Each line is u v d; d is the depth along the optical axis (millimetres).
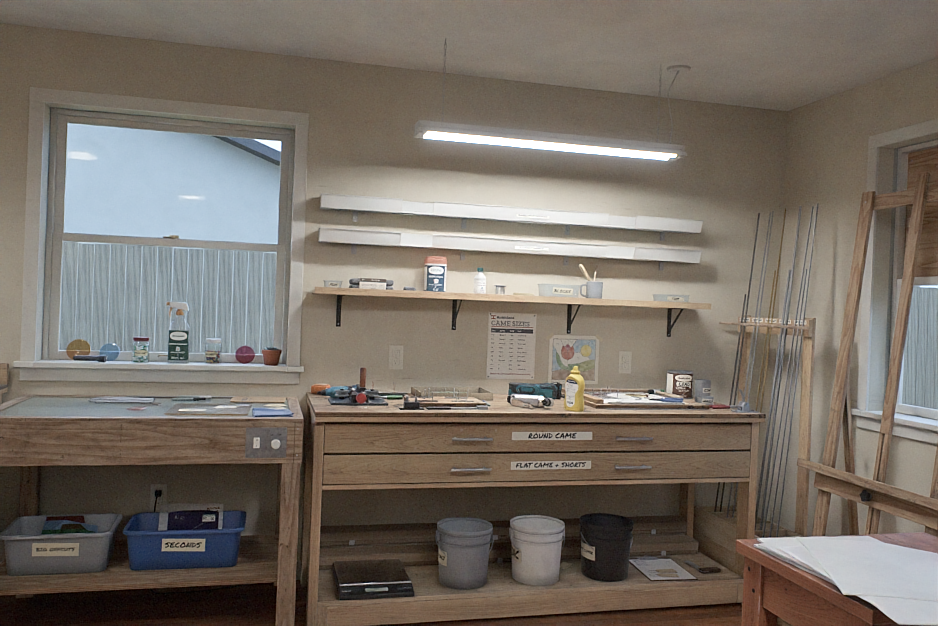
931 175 3587
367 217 3825
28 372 3460
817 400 4059
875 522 3243
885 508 3176
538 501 4063
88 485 3539
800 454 3795
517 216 3891
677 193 4228
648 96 4177
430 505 3924
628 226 4055
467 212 3837
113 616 3255
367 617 3218
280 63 3714
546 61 3665
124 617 3249
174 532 3117
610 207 4135
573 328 4095
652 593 3529
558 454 3409
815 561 2305
